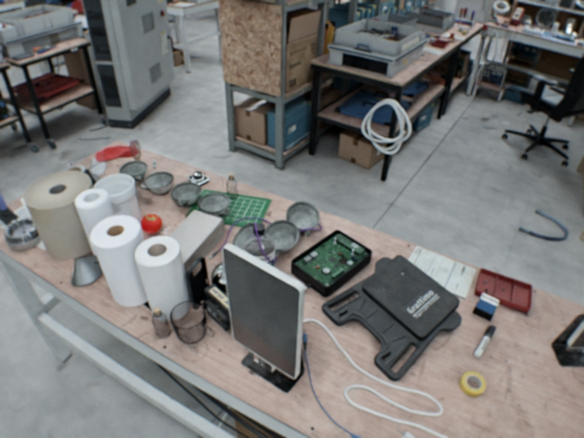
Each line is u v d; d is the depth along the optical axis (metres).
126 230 1.034
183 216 1.455
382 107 3.269
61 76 3.664
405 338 1.040
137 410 1.710
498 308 1.174
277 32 2.573
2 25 2.877
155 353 1.054
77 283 1.172
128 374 1.466
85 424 1.641
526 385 0.977
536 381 0.986
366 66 2.745
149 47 3.598
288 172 3.220
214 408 1.741
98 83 3.915
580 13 3.926
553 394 0.956
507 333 1.104
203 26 6.801
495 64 4.624
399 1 3.961
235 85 3.154
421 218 2.833
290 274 1.258
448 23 3.876
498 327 1.120
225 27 2.771
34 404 1.688
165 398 1.403
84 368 1.848
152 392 1.417
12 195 2.887
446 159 3.488
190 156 3.366
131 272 1.056
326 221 1.461
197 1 4.520
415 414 0.921
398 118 2.709
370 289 1.125
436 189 3.120
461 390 0.969
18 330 1.984
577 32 4.238
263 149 3.279
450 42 3.587
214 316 1.105
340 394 0.959
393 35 2.937
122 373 1.467
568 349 0.994
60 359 1.844
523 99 3.486
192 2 4.571
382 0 3.692
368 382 0.985
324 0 2.815
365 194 3.029
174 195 1.484
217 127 3.784
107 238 1.008
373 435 0.881
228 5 2.656
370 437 0.878
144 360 1.906
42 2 5.706
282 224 1.346
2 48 2.954
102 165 1.695
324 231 1.419
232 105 3.176
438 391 0.967
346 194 3.019
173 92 4.432
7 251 1.281
